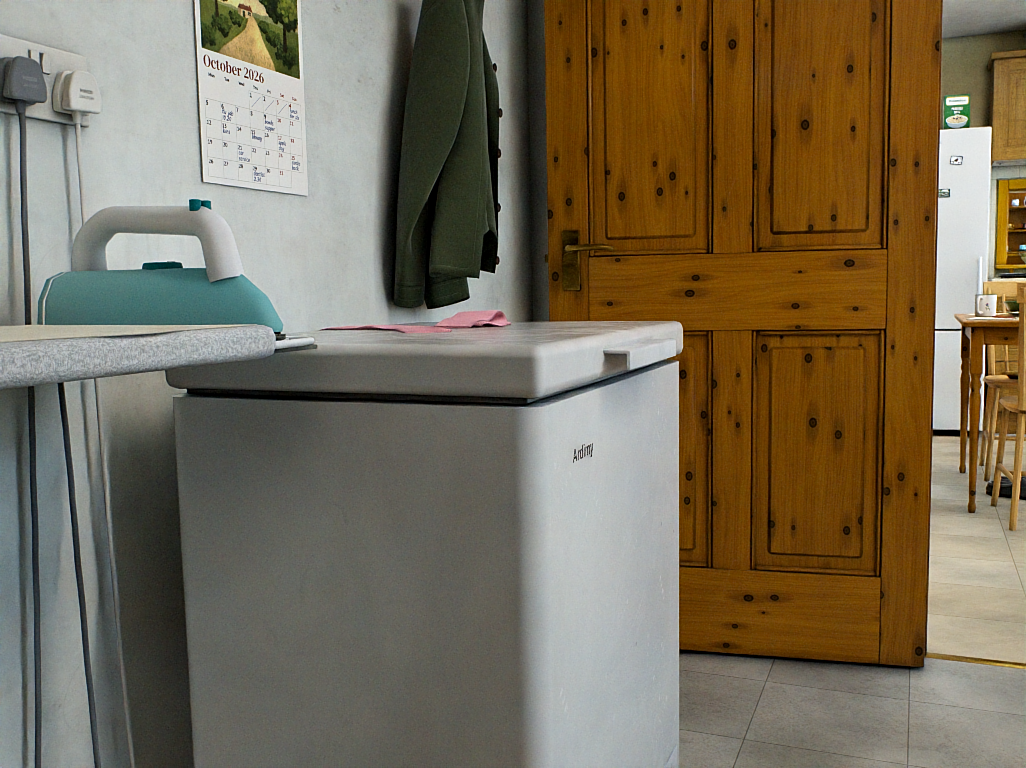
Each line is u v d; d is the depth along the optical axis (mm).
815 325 2223
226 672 1191
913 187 2139
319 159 1659
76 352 672
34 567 1111
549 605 1039
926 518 2206
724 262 2260
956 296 5496
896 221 2156
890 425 2204
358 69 1767
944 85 5988
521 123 2492
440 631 1066
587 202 2328
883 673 2238
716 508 2326
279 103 1545
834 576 2272
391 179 1886
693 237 2285
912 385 2183
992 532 3463
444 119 1776
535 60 2518
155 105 1300
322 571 1119
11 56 1081
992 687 2147
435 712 1080
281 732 1167
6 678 1104
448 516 1047
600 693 1215
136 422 1282
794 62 2180
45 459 1148
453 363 1026
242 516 1156
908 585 2231
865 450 2236
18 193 1105
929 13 2095
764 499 2307
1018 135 5580
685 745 1908
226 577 1175
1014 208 9204
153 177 1300
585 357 1117
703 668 2290
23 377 634
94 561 1220
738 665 2303
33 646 1137
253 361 1126
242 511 1155
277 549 1141
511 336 1177
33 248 1126
